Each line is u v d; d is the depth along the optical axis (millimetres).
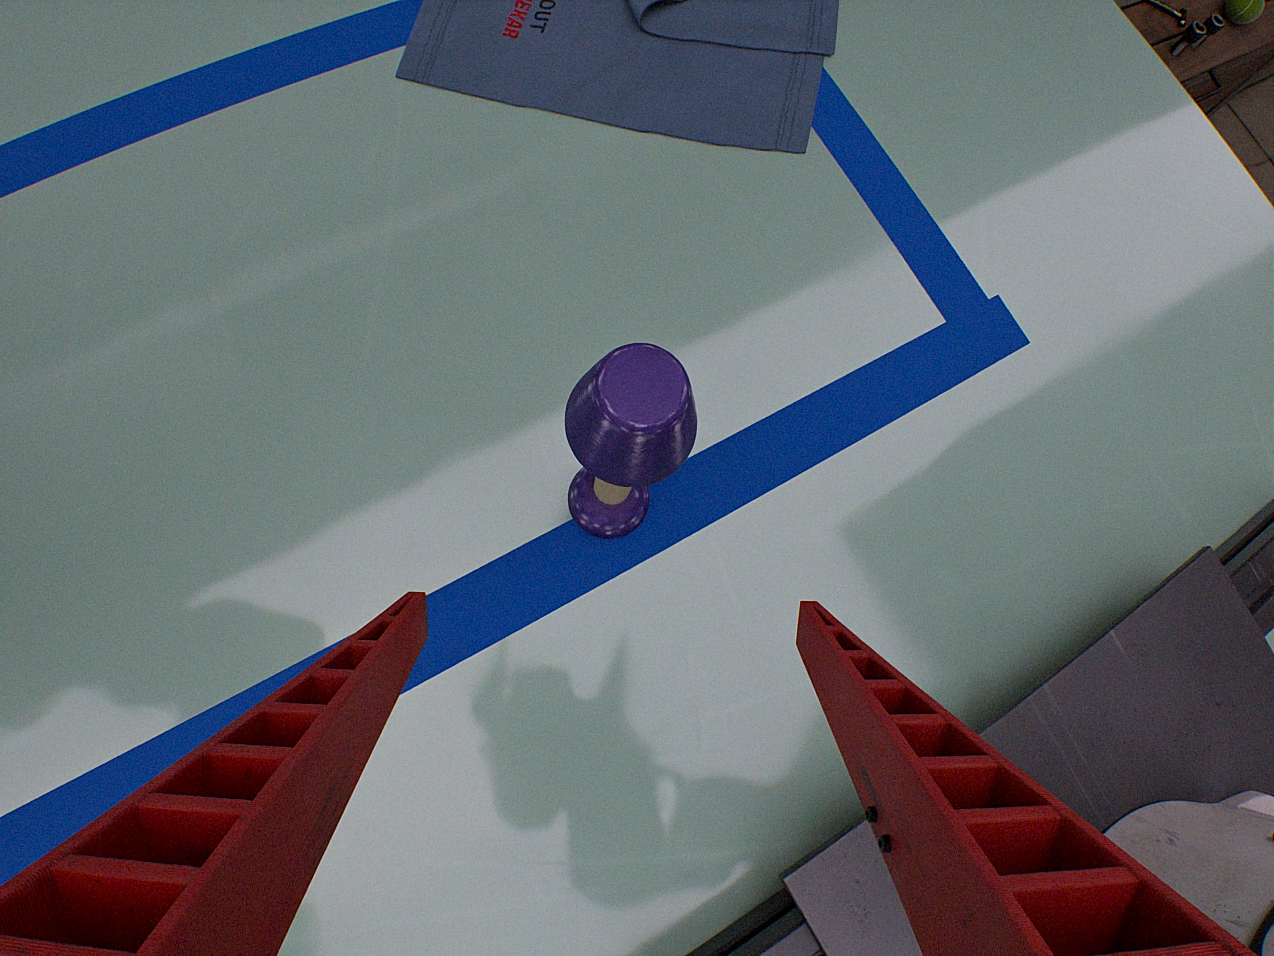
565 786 336
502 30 439
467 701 340
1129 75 516
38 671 314
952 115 476
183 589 333
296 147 401
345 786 111
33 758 304
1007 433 418
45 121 383
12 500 331
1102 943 78
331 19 426
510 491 368
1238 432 445
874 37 484
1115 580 405
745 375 403
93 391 350
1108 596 401
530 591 357
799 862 301
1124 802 325
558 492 372
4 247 361
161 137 391
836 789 353
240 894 77
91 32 402
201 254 377
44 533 329
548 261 404
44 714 310
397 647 139
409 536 355
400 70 421
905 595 384
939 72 485
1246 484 436
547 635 353
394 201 400
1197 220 488
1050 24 517
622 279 408
